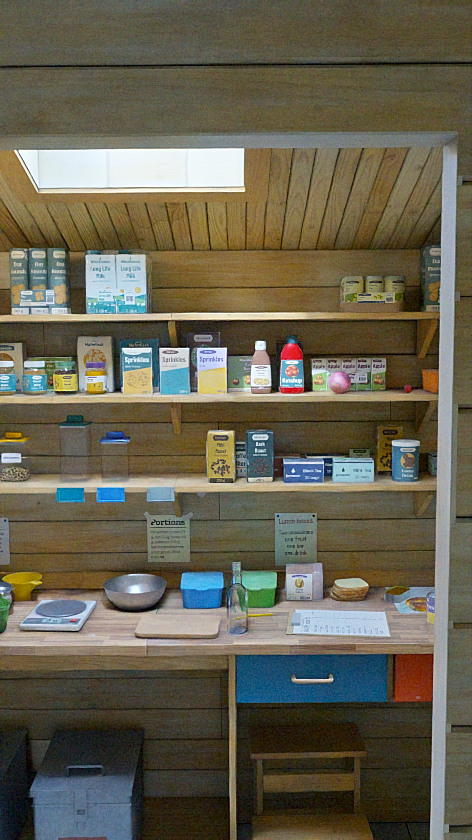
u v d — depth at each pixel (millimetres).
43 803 2508
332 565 2936
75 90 827
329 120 830
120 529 2924
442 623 906
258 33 821
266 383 2675
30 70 825
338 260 2825
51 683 2984
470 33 821
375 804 3030
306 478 2691
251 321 2854
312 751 2687
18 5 819
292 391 2678
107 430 2888
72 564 2938
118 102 828
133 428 2887
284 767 3015
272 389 2874
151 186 2341
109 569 2939
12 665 2442
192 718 2997
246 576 2819
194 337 2770
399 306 2646
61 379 2658
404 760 3011
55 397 2625
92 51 824
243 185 2337
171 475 2853
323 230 2662
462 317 850
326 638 2438
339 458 2750
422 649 2398
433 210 2514
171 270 2830
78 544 2930
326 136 838
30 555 2935
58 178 2340
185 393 2682
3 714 2996
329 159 2190
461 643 886
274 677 2439
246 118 830
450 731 897
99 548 2932
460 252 843
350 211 2518
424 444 2891
